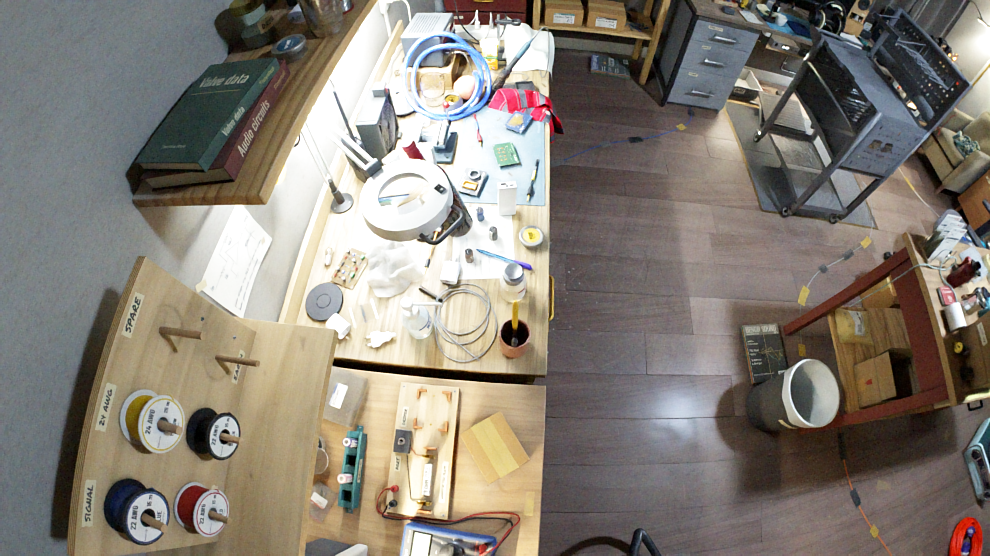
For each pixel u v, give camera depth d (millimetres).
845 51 1482
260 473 445
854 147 1390
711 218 1973
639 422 1511
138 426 268
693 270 1829
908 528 1162
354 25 562
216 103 407
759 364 1580
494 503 696
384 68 1270
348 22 563
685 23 1945
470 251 906
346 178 1054
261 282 750
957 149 1872
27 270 245
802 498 1317
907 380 1161
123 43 327
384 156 1030
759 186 2091
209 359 427
